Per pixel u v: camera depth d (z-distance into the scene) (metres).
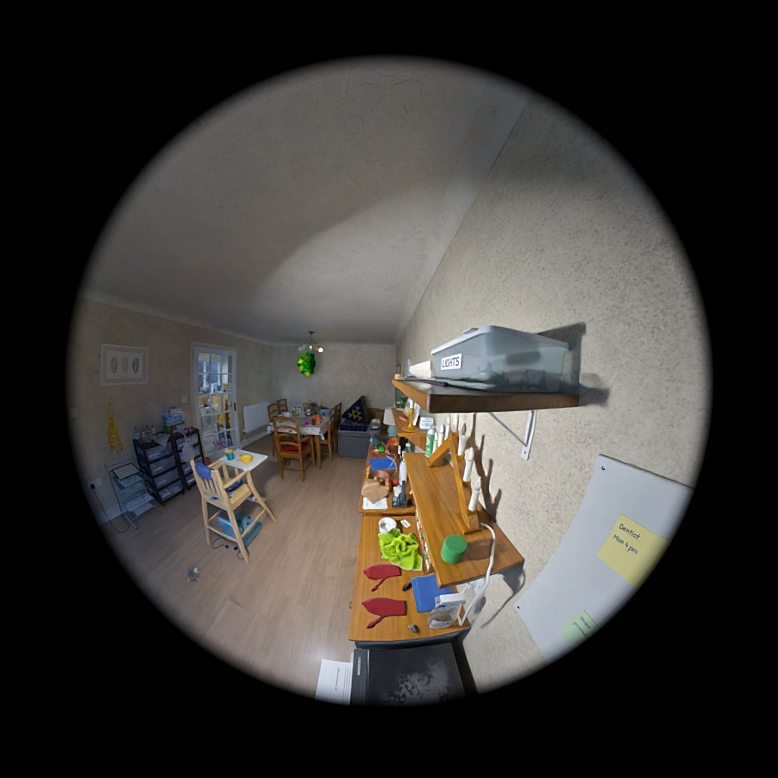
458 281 0.617
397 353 3.522
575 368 0.178
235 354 2.385
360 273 1.109
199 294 0.970
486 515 0.337
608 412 0.119
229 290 1.067
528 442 0.268
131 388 0.667
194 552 0.502
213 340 1.950
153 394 0.960
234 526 0.735
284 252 0.780
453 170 0.321
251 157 0.194
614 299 0.099
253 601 0.404
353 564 0.936
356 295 1.484
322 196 0.450
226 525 0.801
